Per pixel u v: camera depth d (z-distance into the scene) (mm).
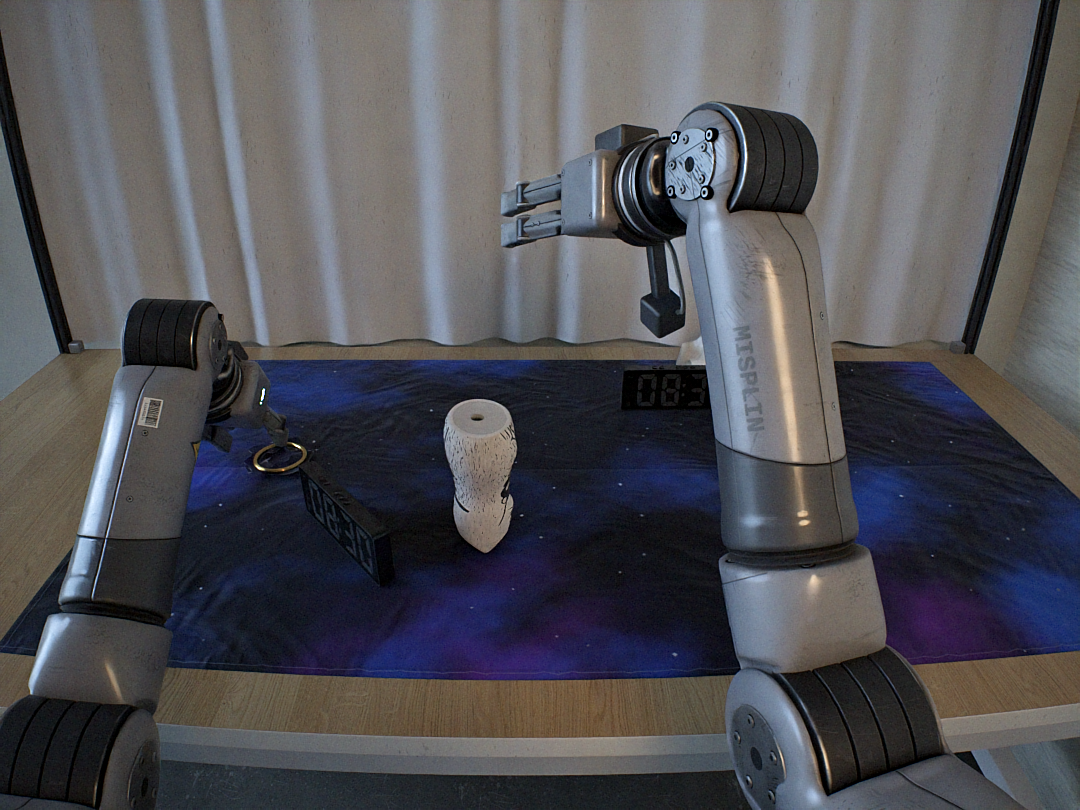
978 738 561
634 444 905
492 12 969
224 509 774
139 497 440
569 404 998
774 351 346
